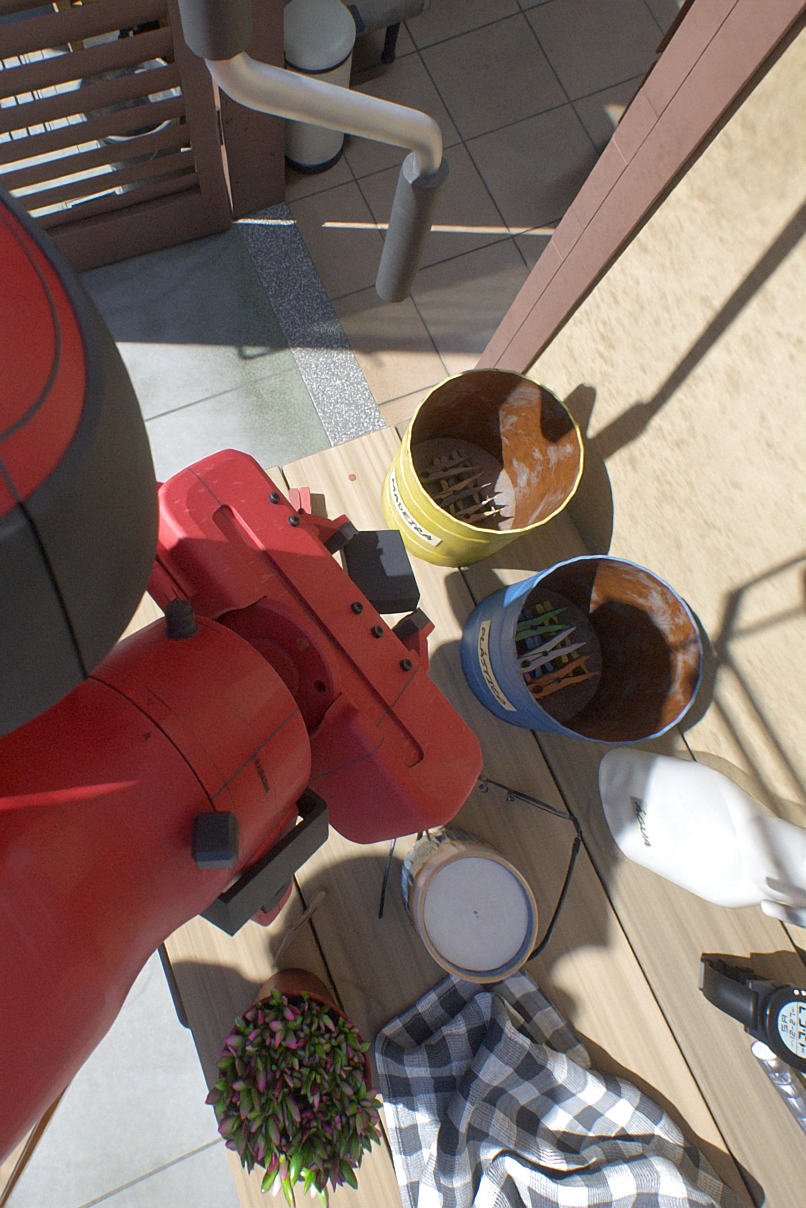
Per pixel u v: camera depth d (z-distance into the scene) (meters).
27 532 0.059
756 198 0.286
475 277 1.462
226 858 0.134
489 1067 0.393
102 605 0.076
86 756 0.141
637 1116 0.414
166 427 1.391
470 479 0.494
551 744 0.475
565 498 0.394
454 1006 0.434
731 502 0.358
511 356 0.517
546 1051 0.402
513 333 0.501
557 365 0.469
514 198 1.504
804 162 0.264
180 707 0.157
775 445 0.319
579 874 0.456
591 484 0.482
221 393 1.408
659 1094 0.429
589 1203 0.375
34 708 0.071
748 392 0.322
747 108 0.278
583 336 0.428
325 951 0.447
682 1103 0.428
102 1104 1.126
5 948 0.108
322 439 1.382
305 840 0.192
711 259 0.316
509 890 0.390
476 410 0.468
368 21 1.432
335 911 0.453
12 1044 0.106
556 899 0.453
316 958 0.446
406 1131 0.419
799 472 0.312
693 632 0.375
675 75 0.297
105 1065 1.137
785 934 0.448
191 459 1.374
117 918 0.127
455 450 0.521
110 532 0.074
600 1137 0.415
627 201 0.346
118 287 1.466
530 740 0.476
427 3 1.450
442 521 0.404
